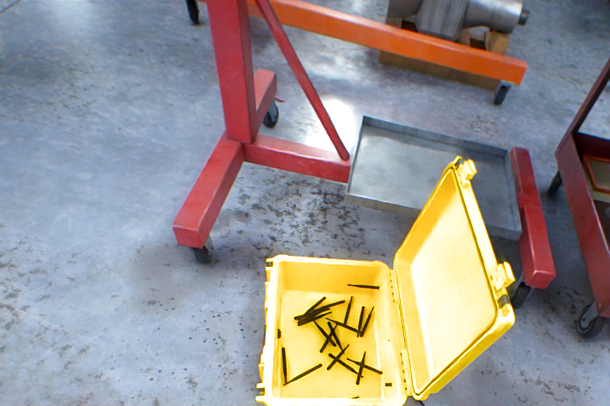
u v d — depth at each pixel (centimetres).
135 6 168.2
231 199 118.4
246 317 97.7
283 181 126.8
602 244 104.2
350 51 183.3
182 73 148.9
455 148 123.2
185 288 99.0
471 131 164.6
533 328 112.6
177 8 174.2
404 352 86.1
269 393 76.5
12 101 123.7
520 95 190.9
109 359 86.0
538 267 101.2
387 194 105.1
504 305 57.2
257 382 89.3
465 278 75.6
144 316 92.9
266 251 110.0
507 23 177.8
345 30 161.6
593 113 194.6
